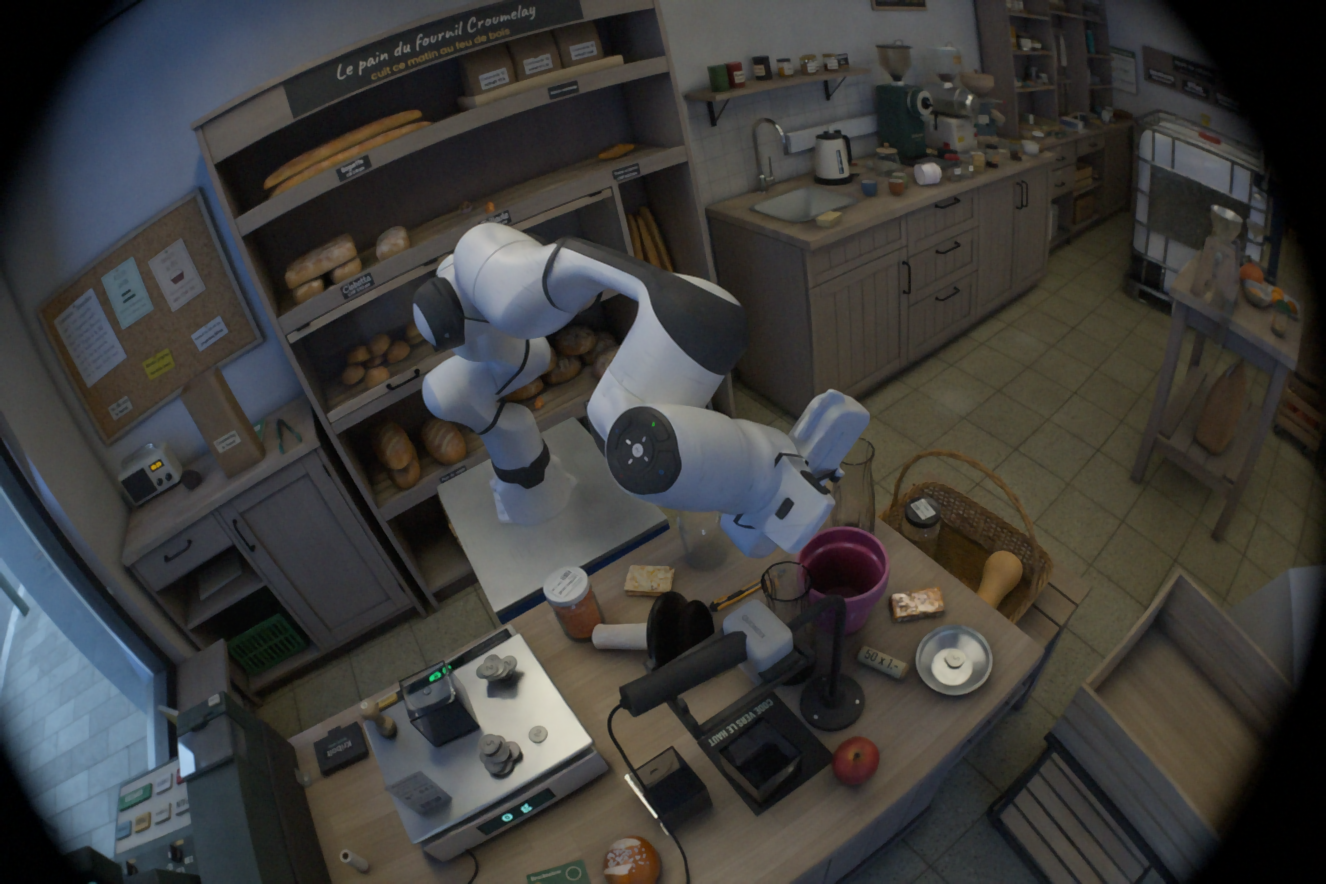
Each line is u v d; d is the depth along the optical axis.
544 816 0.810
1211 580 1.594
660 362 0.551
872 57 2.586
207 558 1.771
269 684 2.169
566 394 2.382
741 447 0.534
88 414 1.597
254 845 0.612
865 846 1.168
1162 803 0.671
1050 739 0.972
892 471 2.458
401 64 1.416
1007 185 2.639
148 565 1.645
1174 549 1.762
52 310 1.361
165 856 0.606
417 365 1.905
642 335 0.560
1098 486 2.107
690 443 0.495
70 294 1.388
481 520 1.389
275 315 1.588
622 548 1.263
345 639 2.228
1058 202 3.604
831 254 2.248
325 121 1.653
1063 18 3.032
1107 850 1.046
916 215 2.381
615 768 0.855
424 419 2.380
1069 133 3.149
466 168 1.994
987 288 2.924
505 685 0.887
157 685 1.630
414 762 0.804
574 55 1.762
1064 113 3.584
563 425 1.596
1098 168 3.616
